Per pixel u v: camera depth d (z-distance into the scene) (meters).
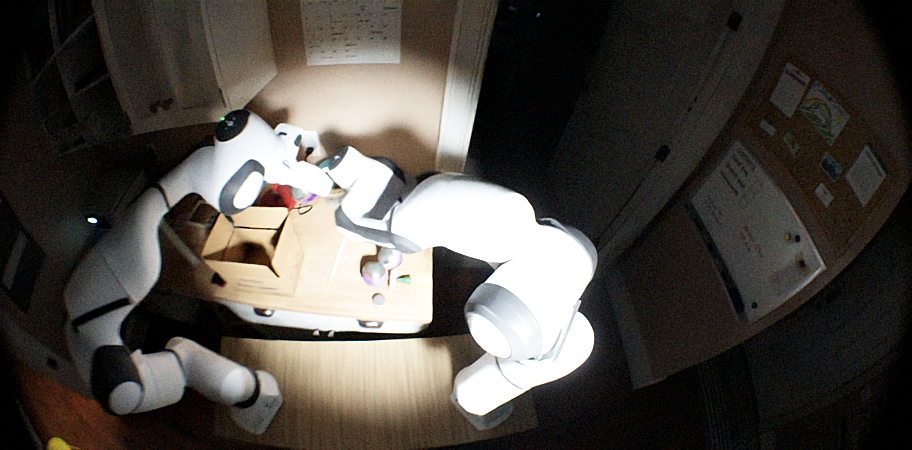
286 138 0.501
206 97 0.489
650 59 1.155
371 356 0.863
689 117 0.983
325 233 0.961
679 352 1.131
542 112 3.439
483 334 0.302
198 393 1.014
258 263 0.836
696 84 0.869
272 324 1.004
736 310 0.782
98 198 0.646
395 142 1.003
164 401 0.275
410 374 0.846
